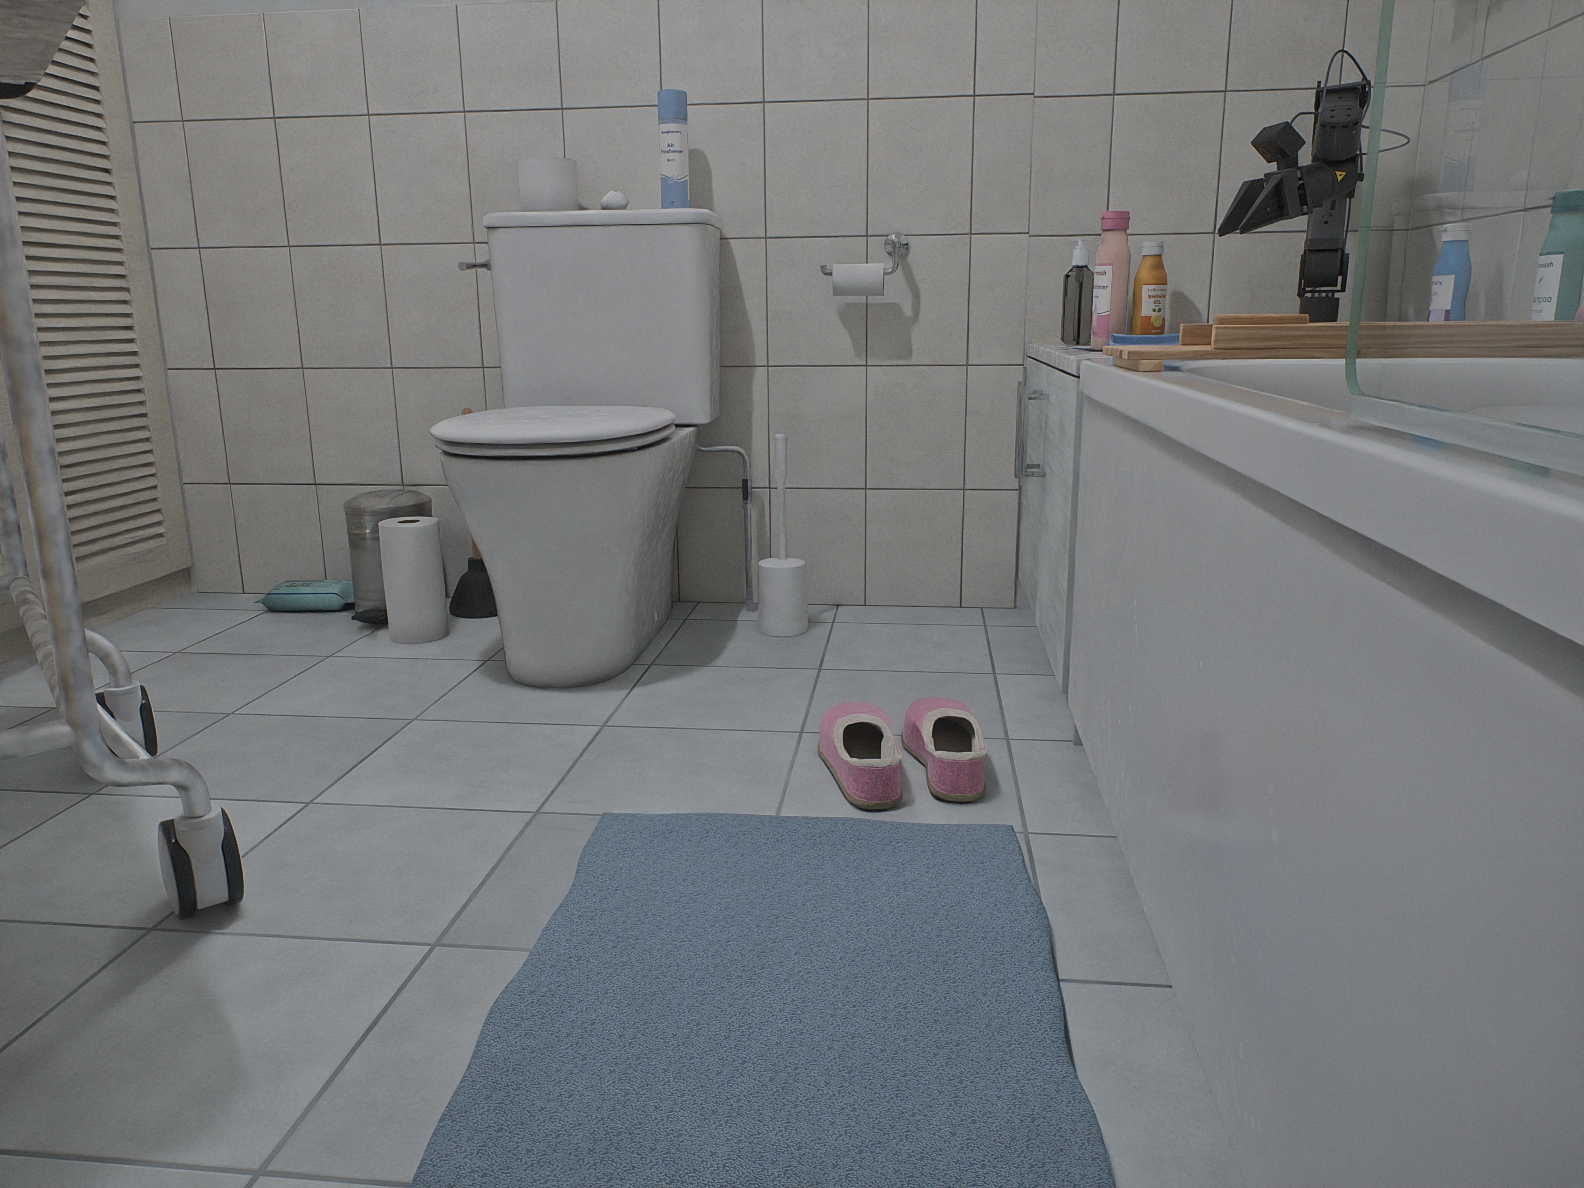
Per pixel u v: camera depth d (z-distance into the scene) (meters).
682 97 2.071
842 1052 0.931
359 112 2.258
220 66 2.268
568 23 2.172
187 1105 0.889
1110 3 2.057
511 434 1.651
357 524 2.237
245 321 2.389
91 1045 0.964
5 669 2.006
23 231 2.056
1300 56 2.042
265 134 2.290
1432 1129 0.462
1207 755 0.827
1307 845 0.614
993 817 1.380
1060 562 1.641
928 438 2.282
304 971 1.070
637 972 1.047
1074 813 1.389
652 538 2.012
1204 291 2.156
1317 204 1.729
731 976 1.039
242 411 2.437
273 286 2.364
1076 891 1.203
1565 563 0.353
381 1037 0.971
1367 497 0.510
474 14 2.188
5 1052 0.956
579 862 1.243
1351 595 0.558
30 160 2.069
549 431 1.659
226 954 1.100
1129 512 1.151
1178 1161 0.820
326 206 2.310
